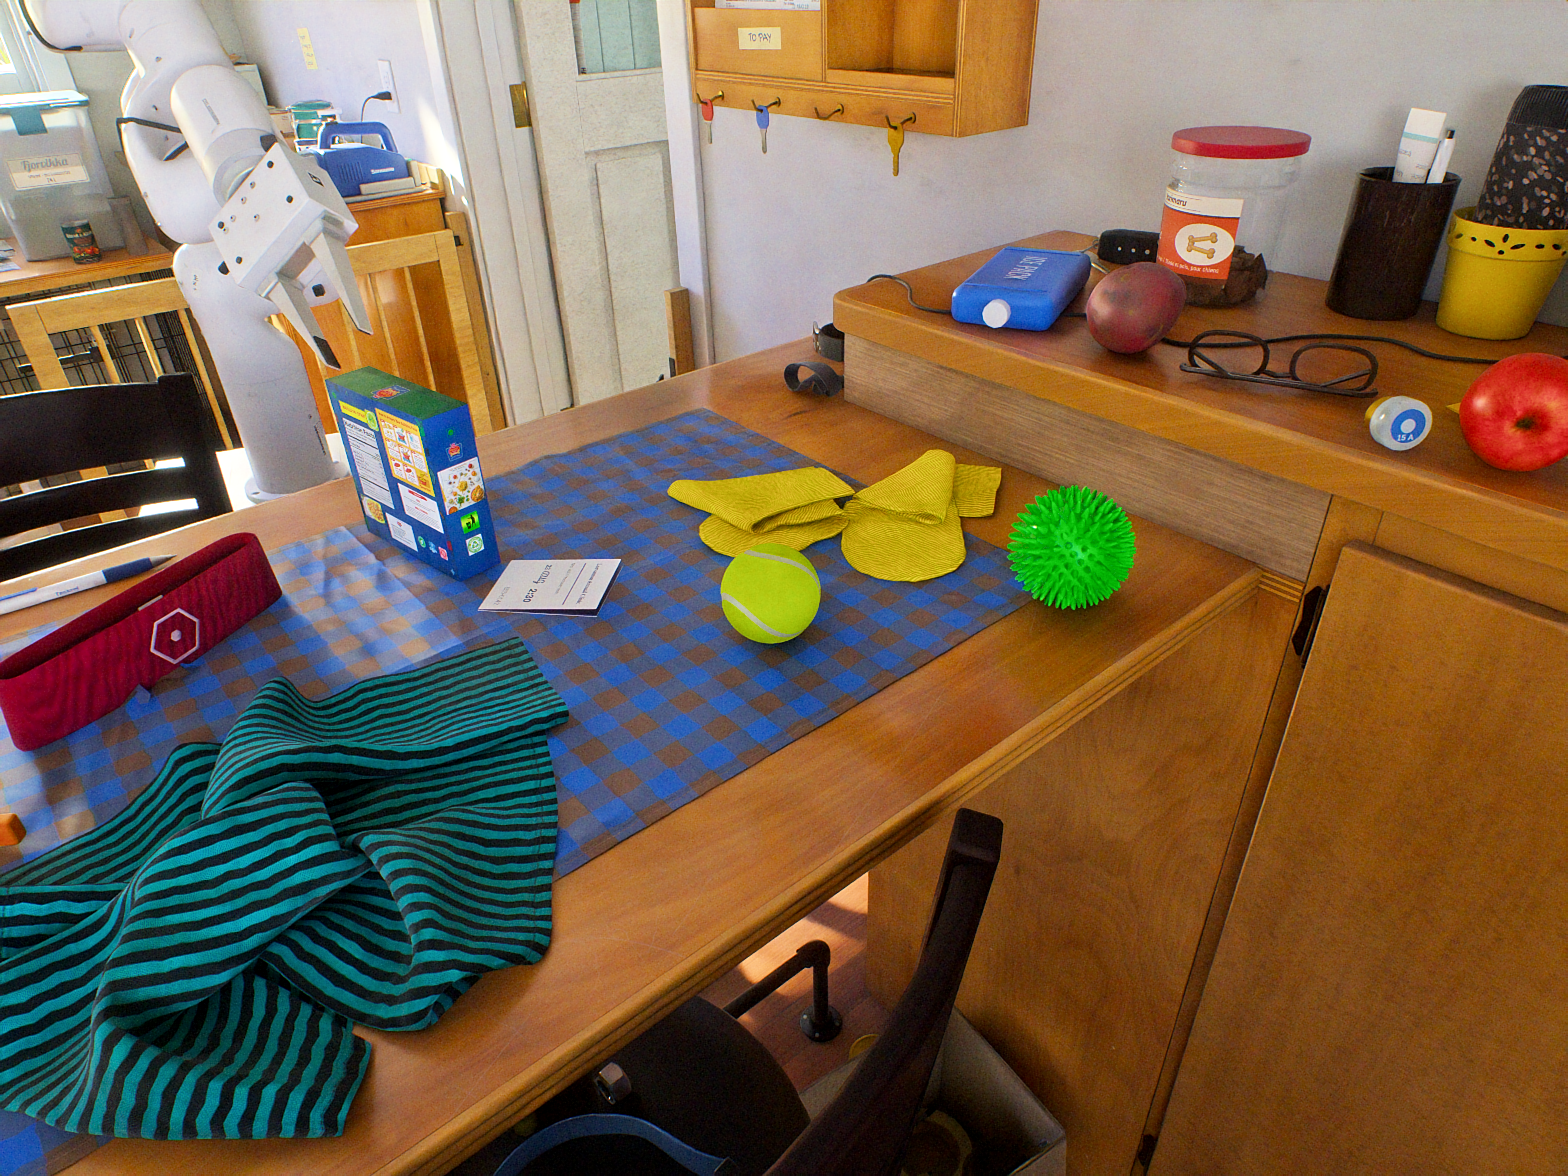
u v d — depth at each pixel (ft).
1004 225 4.010
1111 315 2.504
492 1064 1.376
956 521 2.607
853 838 1.708
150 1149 1.289
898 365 3.109
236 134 2.782
